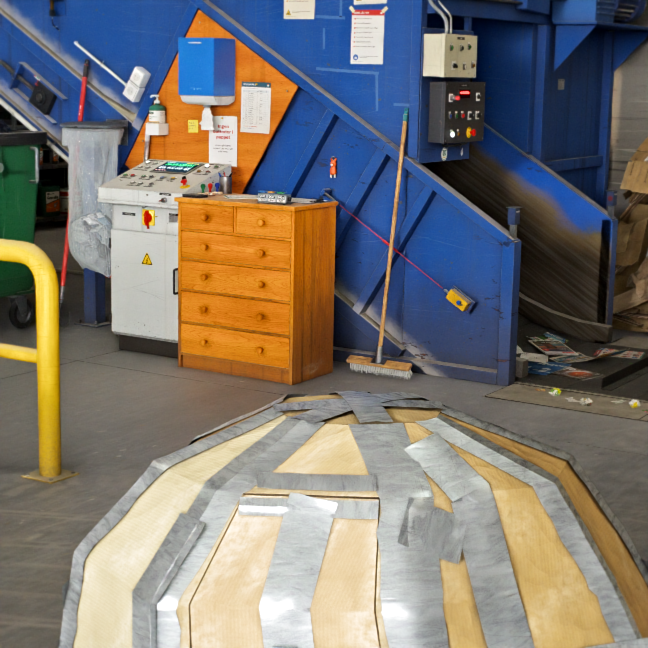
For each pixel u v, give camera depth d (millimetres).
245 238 7553
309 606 2673
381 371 7785
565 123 9423
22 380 7520
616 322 9473
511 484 2827
